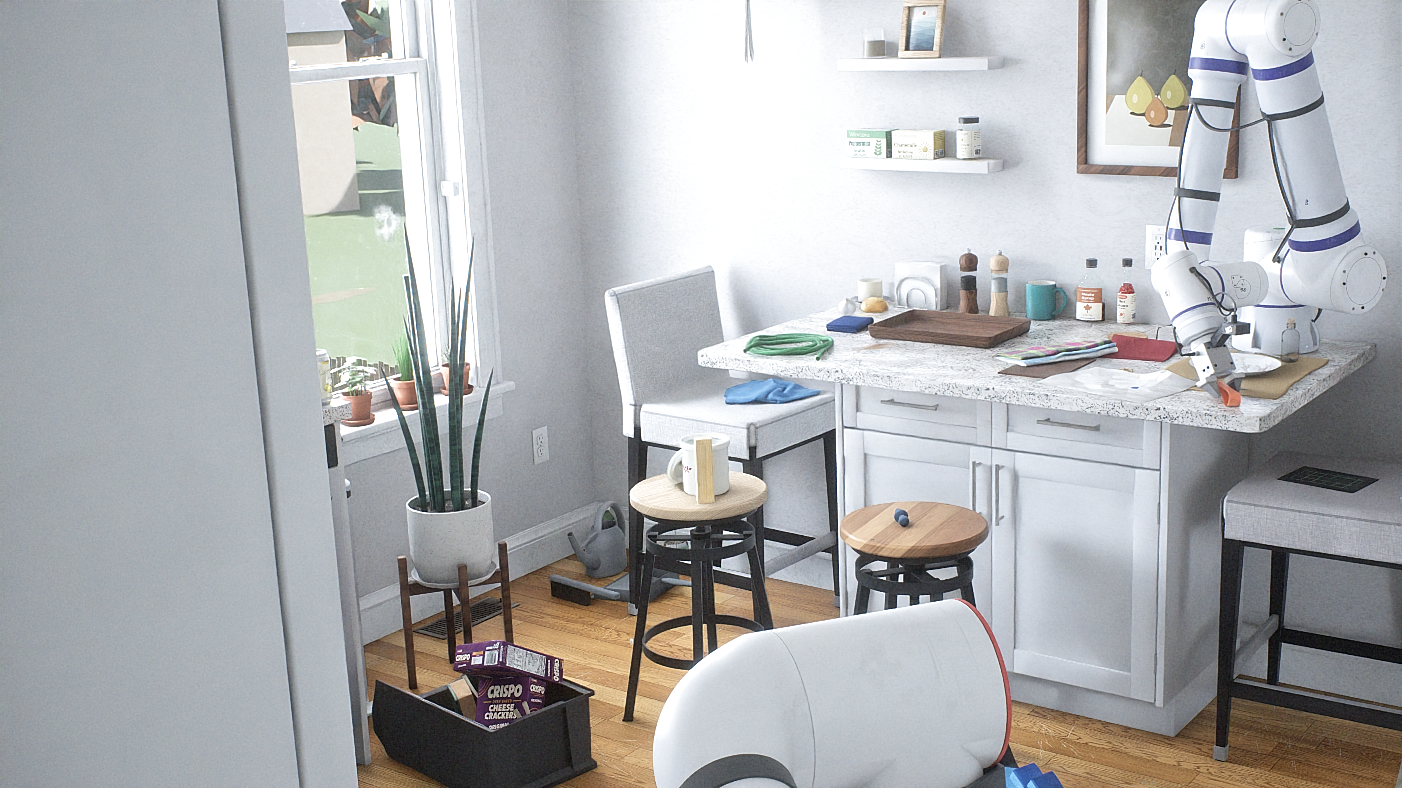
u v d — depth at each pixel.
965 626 1.142
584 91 5.443
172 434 0.389
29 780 0.369
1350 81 4.055
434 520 4.487
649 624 5.056
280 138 0.406
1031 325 4.517
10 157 0.350
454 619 5.160
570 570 5.549
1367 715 3.821
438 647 4.947
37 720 0.369
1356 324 4.168
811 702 1.087
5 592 0.360
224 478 0.402
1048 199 4.578
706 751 1.052
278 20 0.402
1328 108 4.098
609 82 5.375
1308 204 3.821
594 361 5.663
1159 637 4.063
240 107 0.396
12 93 0.349
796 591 5.275
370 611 4.987
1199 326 3.687
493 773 3.938
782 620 5.043
